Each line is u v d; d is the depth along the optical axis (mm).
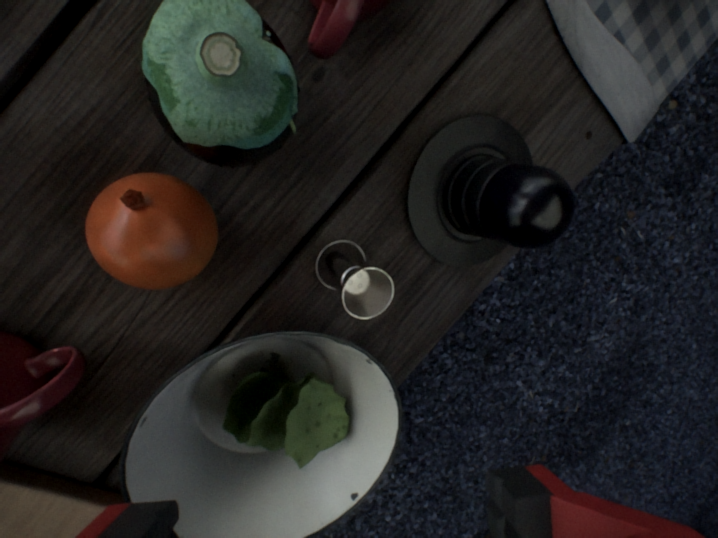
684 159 1584
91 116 263
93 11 246
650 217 1623
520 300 1505
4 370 256
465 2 327
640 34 400
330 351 353
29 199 265
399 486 1618
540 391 1729
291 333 278
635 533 70
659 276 1774
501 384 1615
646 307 1816
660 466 2411
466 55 350
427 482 1653
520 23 351
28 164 259
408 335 418
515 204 293
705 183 1682
